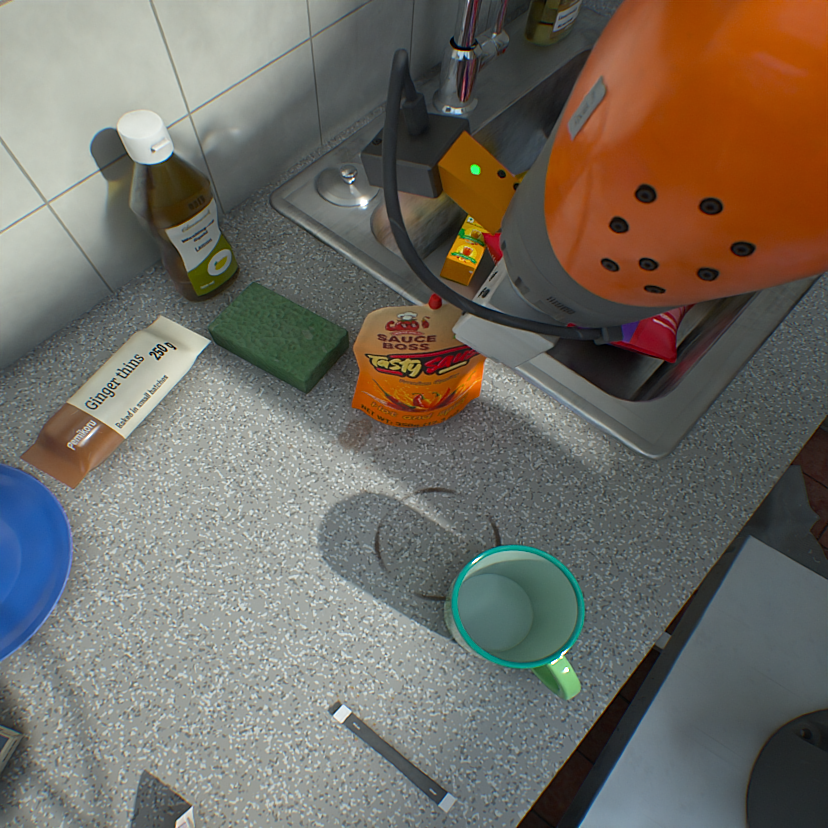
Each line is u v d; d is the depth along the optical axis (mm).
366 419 603
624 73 197
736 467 598
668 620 540
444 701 509
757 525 1472
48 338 625
